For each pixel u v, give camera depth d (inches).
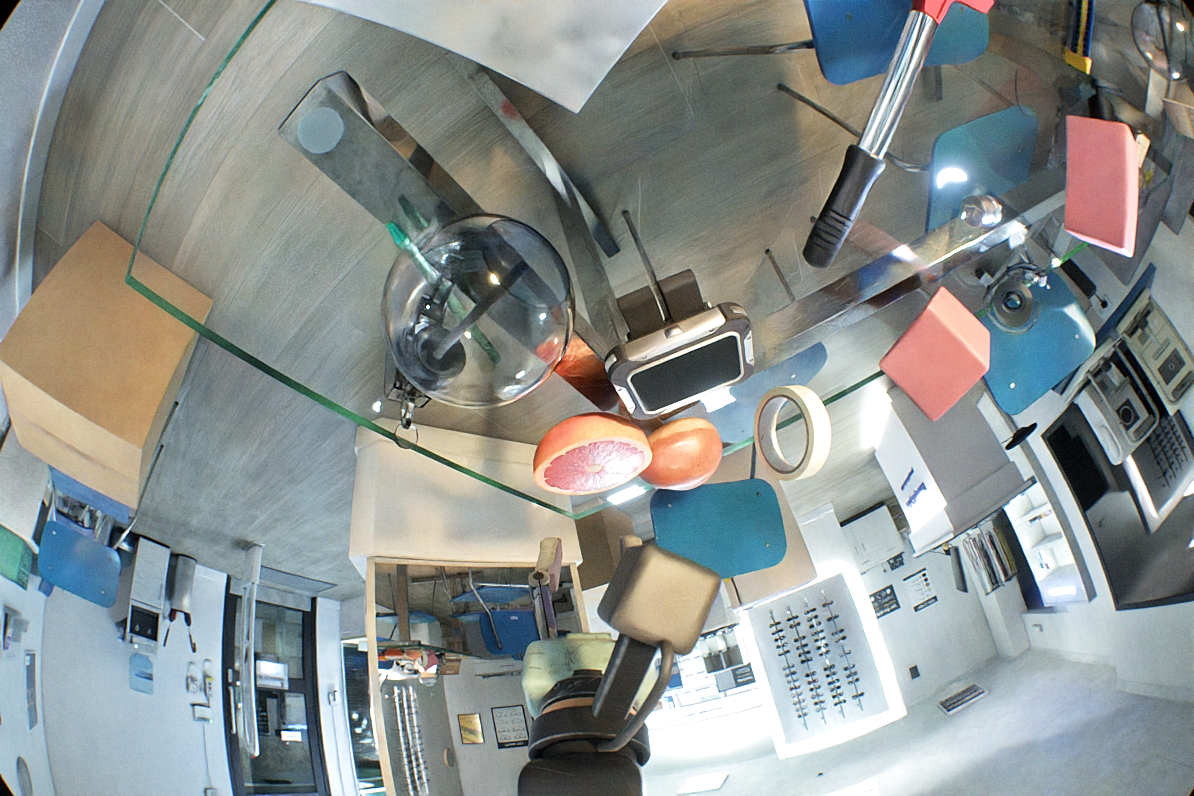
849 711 112.99
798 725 120.34
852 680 115.60
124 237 21.17
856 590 138.42
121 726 33.38
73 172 11.90
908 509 95.78
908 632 173.05
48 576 16.21
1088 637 62.04
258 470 58.97
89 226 17.27
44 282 11.46
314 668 114.81
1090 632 61.32
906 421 79.37
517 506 61.47
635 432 14.09
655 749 211.36
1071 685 55.80
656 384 11.86
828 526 156.98
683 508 38.43
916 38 4.77
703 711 204.45
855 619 130.59
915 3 4.26
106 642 45.12
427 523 51.20
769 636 145.57
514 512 60.49
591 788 3.40
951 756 76.03
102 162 14.02
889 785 82.68
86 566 23.85
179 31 10.69
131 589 58.14
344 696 117.04
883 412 93.34
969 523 60.56
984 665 134.07
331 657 123.60
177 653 68.31
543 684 5.30
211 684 72.71
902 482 94.11
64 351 13.98
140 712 43.13
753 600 68.29
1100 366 34.09
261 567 98.66
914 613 176.27
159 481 53.52
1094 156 5.32
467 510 56.07
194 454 50.75
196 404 42.72
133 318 22.12
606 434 13.26
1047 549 88.30
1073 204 7.16
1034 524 96.93
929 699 141.39
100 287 18.34
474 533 54.48
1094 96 4.19
